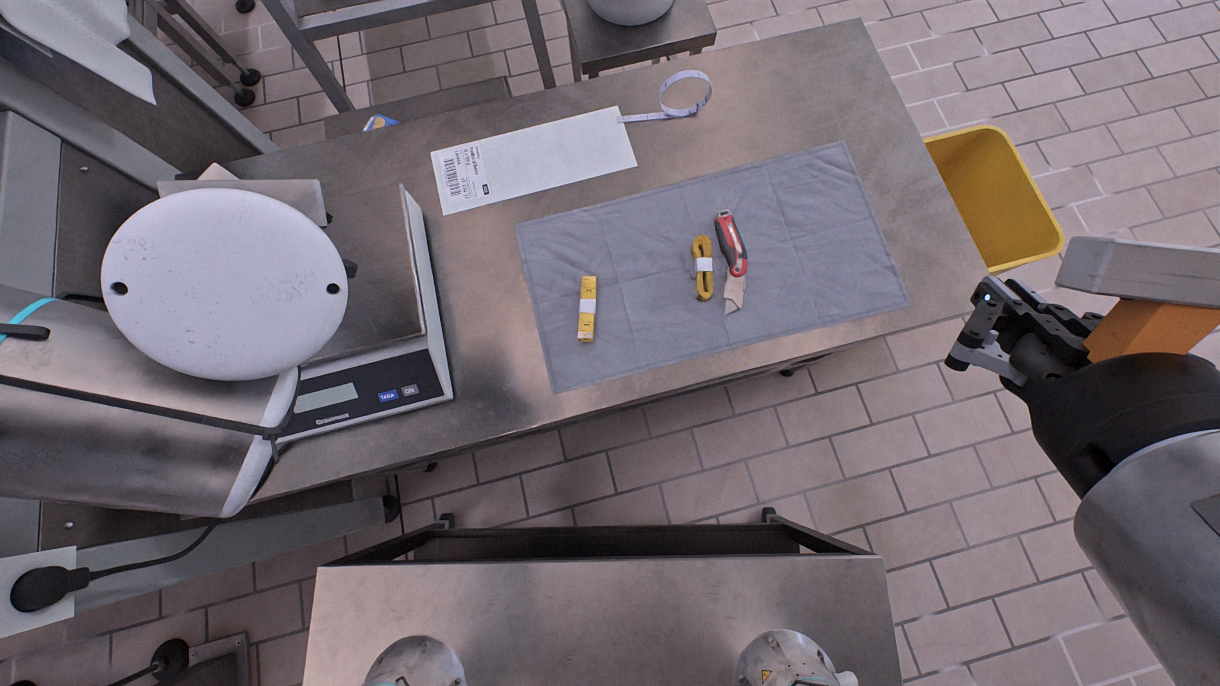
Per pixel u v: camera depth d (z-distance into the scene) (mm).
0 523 496
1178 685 162
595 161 760
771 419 1382
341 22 1235
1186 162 1570
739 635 729
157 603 1290
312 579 1297
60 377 220
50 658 1261
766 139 765
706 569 755
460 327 693
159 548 647
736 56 809
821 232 719
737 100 786
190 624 1275
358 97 1711
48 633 1277
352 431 658
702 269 684
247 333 235
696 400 1401
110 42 706
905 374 1408
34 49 662
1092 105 1635
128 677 1141
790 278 701
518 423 655
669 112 773
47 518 539
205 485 252
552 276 710
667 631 733
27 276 578
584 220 733
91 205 683
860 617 732
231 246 226
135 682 1242
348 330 604
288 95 1720
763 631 730
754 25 1756
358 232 640
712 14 1774
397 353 619
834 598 740
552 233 729
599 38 1135
